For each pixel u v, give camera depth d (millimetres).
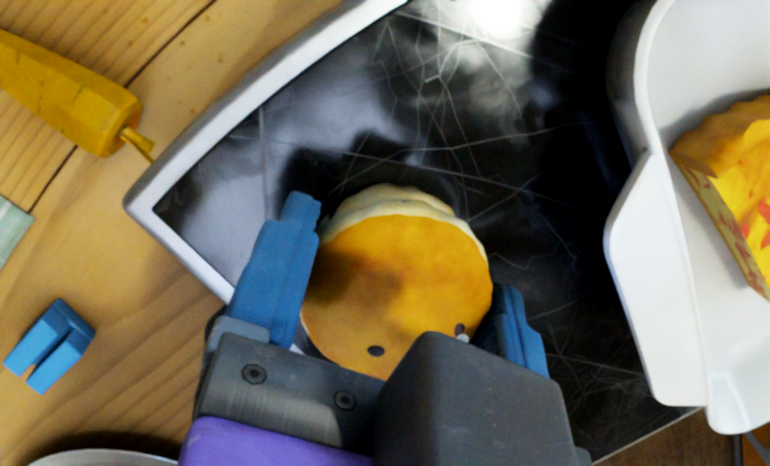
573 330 219
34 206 163
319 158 139
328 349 155
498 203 164
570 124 143
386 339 155
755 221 147
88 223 180
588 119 142
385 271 136
